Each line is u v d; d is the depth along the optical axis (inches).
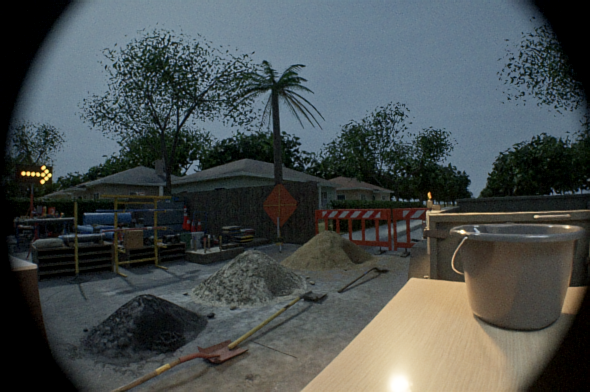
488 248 22.85
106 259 163.74
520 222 43.75
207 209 388.54
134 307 79.26
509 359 17.37
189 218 415.38
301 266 177.60
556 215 38.39
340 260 179.32
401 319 27.14
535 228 28.29
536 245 19.98
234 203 354.40
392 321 26.79
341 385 16.83
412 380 16.77
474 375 16.32
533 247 20.11
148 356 68.02
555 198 105.78
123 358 64.67
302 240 288.18
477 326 23.80
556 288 19.80
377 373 17.97
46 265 133.68
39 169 354.97
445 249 51.15
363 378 17.48
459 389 15.11
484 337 21.48
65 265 155.61
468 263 25.60
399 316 27.95
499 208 119.89
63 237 147.74
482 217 46.65
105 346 66.63
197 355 64.37
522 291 20.83
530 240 19.68
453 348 20.37
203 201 394.98
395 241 220.82
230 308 106.00
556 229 25.73
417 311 28.97
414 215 212.82
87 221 232.75
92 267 156.04
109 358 63.59
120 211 157.90
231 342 78.11
